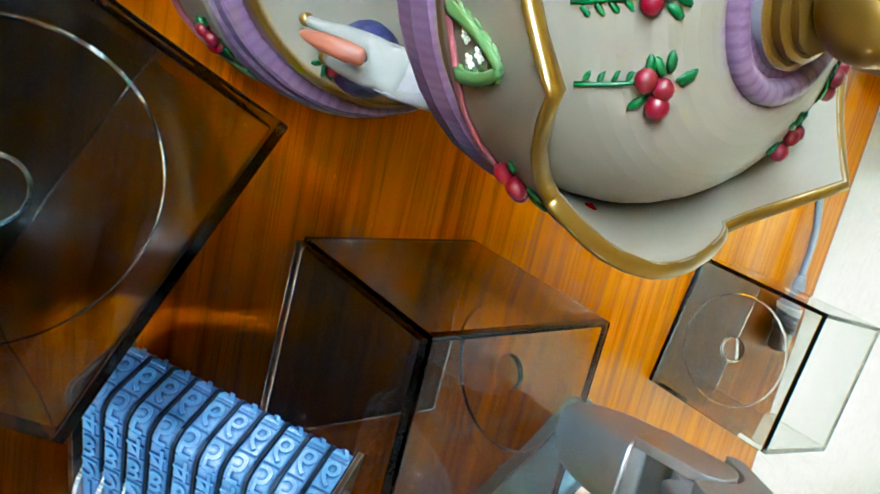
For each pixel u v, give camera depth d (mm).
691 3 100
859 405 550
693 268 133
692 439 508
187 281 246
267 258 262
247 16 169
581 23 101
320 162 262
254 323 267
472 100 111
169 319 247
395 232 292
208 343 259
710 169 121
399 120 276
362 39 157
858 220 551
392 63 158
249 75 195
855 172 527
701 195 147
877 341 541
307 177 261
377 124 271
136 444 206
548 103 89
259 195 252
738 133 117
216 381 265
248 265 258
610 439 219
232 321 261
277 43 169
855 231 552
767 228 476
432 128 287
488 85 101
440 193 300
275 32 167
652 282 416
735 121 115
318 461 210
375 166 277
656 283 419
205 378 262
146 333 244
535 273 352
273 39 168
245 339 267
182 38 220
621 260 118
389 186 283
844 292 558
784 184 147
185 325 251
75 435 214
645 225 137
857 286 551
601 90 105
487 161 128
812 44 110
